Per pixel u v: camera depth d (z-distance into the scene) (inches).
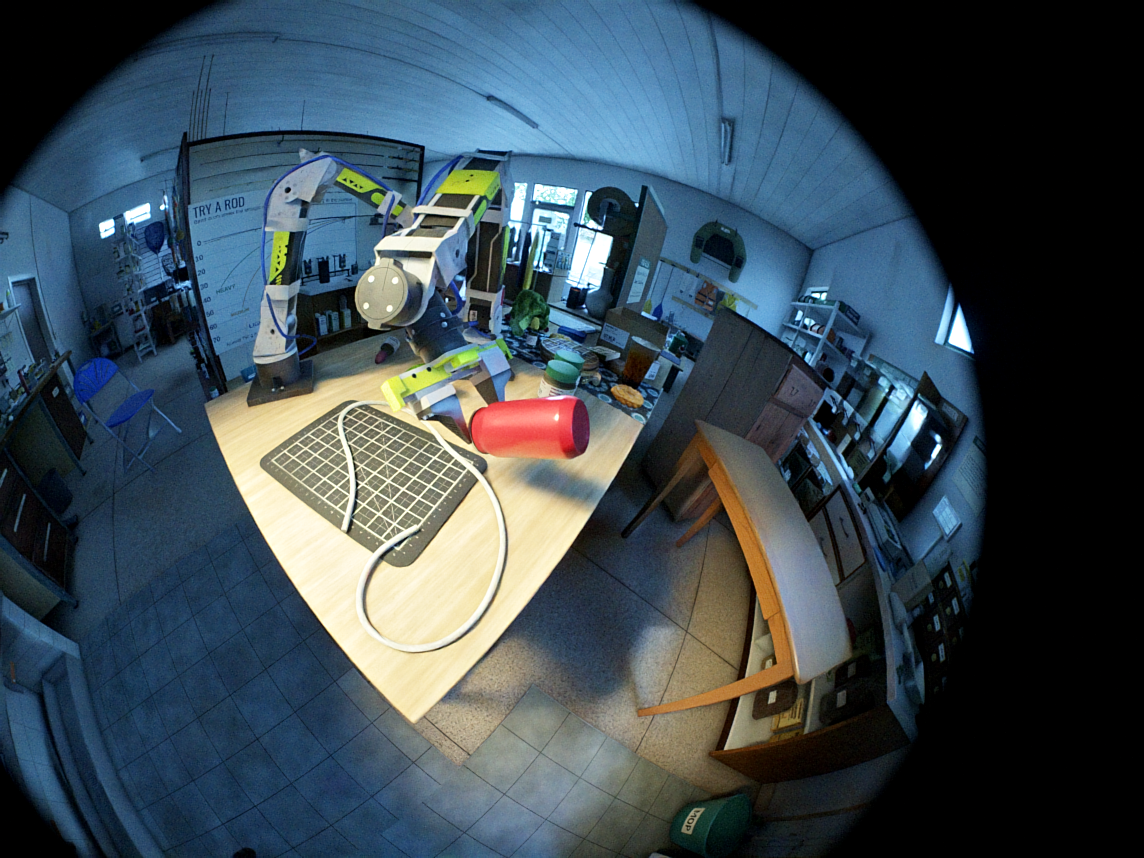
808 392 30.87
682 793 19.92
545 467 17.99
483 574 12.77
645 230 38.35
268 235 52.18
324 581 11.69
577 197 160.12
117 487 48.86
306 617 39.87
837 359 45.84
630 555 53.24
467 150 163.55
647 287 61.36
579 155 125.70
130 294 78.65
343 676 34.72
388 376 24.07
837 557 20.95
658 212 38.62
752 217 78.99
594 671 37.57
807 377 28.40
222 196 35.93
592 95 45.63
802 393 31.01
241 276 54.33
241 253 50.17
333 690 33.04
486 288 19.65
